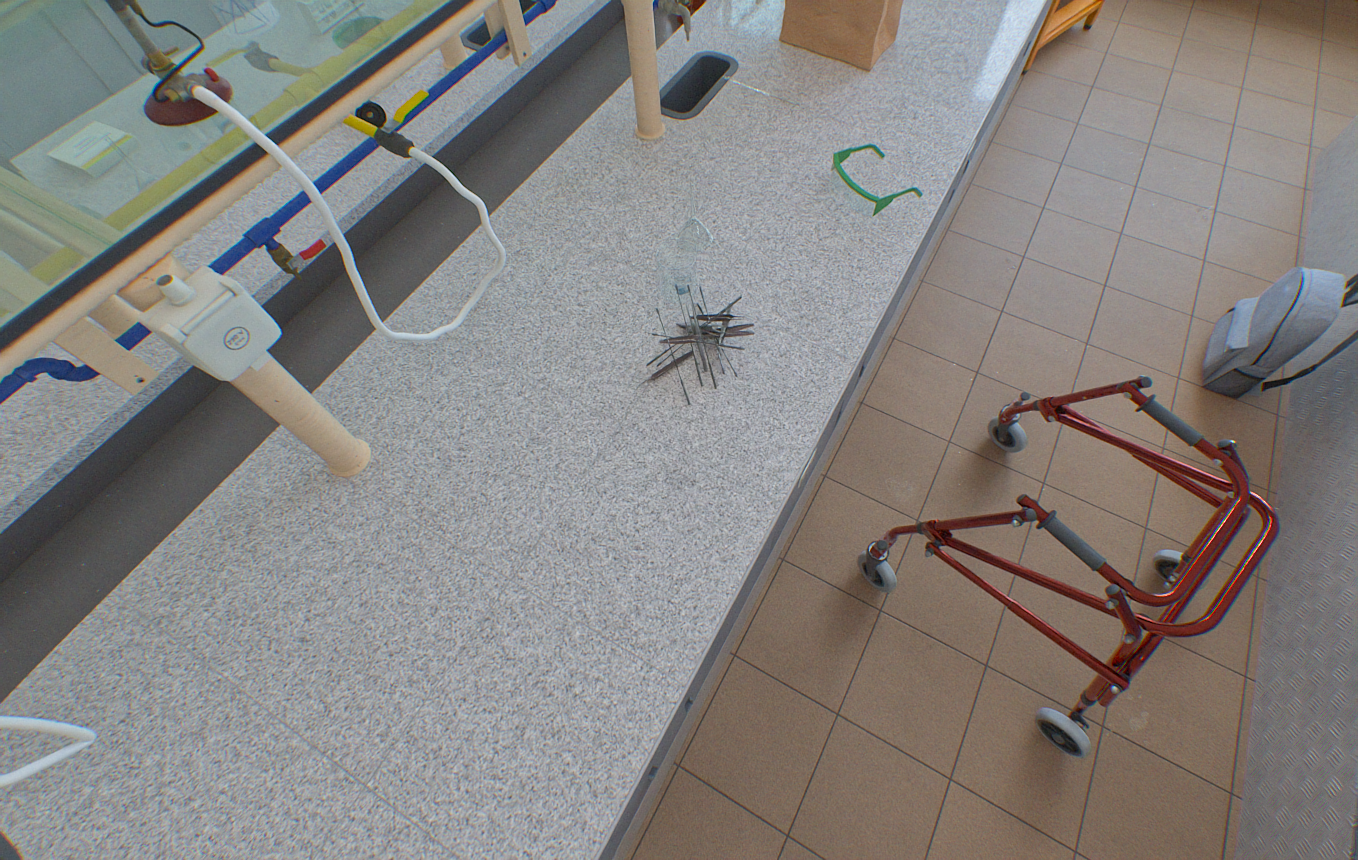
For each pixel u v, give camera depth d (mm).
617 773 800
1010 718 1614
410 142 977
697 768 1569
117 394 1101
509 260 1245
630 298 1192
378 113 1441
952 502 1913
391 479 1012
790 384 1090
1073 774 1549
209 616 907
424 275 1363
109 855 764
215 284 662
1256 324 1945
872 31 1472
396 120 967
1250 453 1977
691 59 1571
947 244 2445
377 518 979
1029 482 1941
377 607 910
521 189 1348
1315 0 3263
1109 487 1928
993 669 1673
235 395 1216
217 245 1279
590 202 1324
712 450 1029
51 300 590
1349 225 2187
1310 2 3253
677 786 1551
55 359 861
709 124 1447
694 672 859
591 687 852
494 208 1464
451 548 953
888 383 2130
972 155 2119
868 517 1893
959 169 1382
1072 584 1782
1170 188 2580
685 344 1136
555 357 1126
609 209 1313
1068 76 2970
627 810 823
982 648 1700
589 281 1215
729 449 1029
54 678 867
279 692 854
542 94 1679
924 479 1952
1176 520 1871
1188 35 3119
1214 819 1498
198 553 954
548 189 1346
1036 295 2311
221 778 804
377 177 1375
